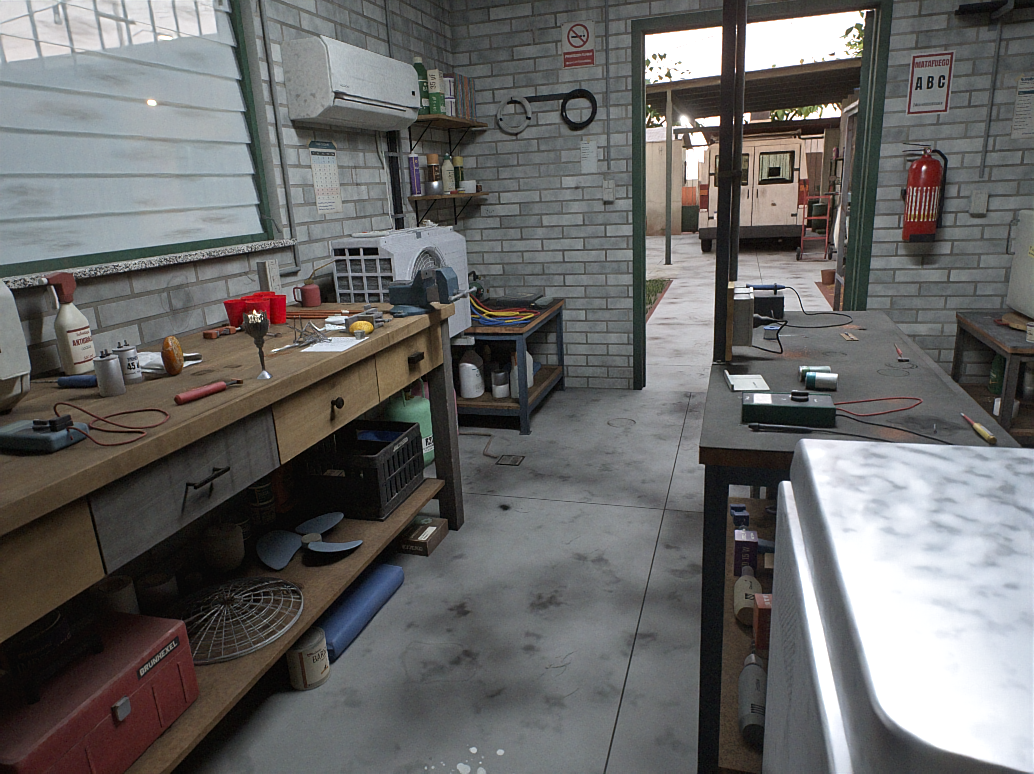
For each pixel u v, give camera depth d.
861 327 2.026
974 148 3.632
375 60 2.965
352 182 3.212
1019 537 0.640
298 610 1.908
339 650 2.037
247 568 2.150
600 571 2.440
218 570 2.130
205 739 1.773
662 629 2.108
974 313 3.763
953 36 3.525
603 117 4.117
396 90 3.148
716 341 1.709
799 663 0.708
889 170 3.770
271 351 1.924
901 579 0.585
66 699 1.319
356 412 1.997
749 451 1.178
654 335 6.067
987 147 3.614
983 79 3.539
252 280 2.572
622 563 2.483
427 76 3.590
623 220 4.250
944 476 0.772
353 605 2.188
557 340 4.542
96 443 1.229
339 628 2.076
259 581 2.073
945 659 0.488
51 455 1.207
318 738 1.756
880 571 0.598
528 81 4.182
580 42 4.036
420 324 2.333
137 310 2.082
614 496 3.014
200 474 1.417
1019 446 1.127
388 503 2.441
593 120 4.137
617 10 3.935
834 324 2.084
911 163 3.732
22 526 1.063
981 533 0.650
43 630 1.557
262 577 2.073
